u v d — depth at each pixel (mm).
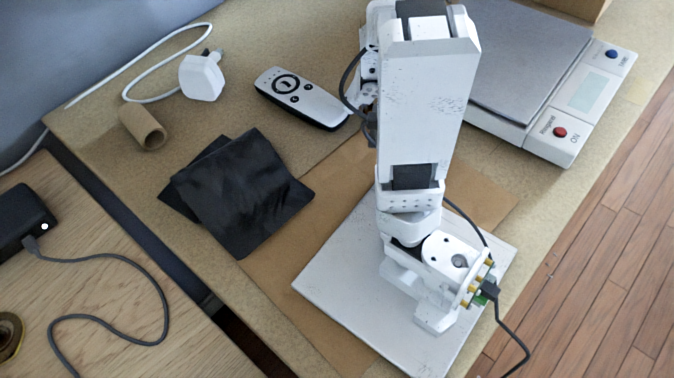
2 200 532
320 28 667
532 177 497
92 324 471
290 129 557
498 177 500
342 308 414
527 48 558
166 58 647
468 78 248
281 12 694
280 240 468
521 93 516
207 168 487
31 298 492
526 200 481
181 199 504
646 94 556
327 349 404
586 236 1313
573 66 550
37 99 582
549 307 1203
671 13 641
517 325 1181
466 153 521
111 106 598
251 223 475
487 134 535
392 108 268
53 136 625
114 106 598
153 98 595
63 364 446
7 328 469
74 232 537
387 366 394
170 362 445
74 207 557
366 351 401
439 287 374
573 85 532
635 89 562
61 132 576
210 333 459
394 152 310
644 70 580
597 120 500
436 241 366
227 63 634
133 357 450
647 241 1294
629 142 1496
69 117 591
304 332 413
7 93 550
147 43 660
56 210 556
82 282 499
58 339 464
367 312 411
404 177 338
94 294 490
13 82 549
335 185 504
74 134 573
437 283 371
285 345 409
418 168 332
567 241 1308
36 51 550
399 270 409
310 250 460
